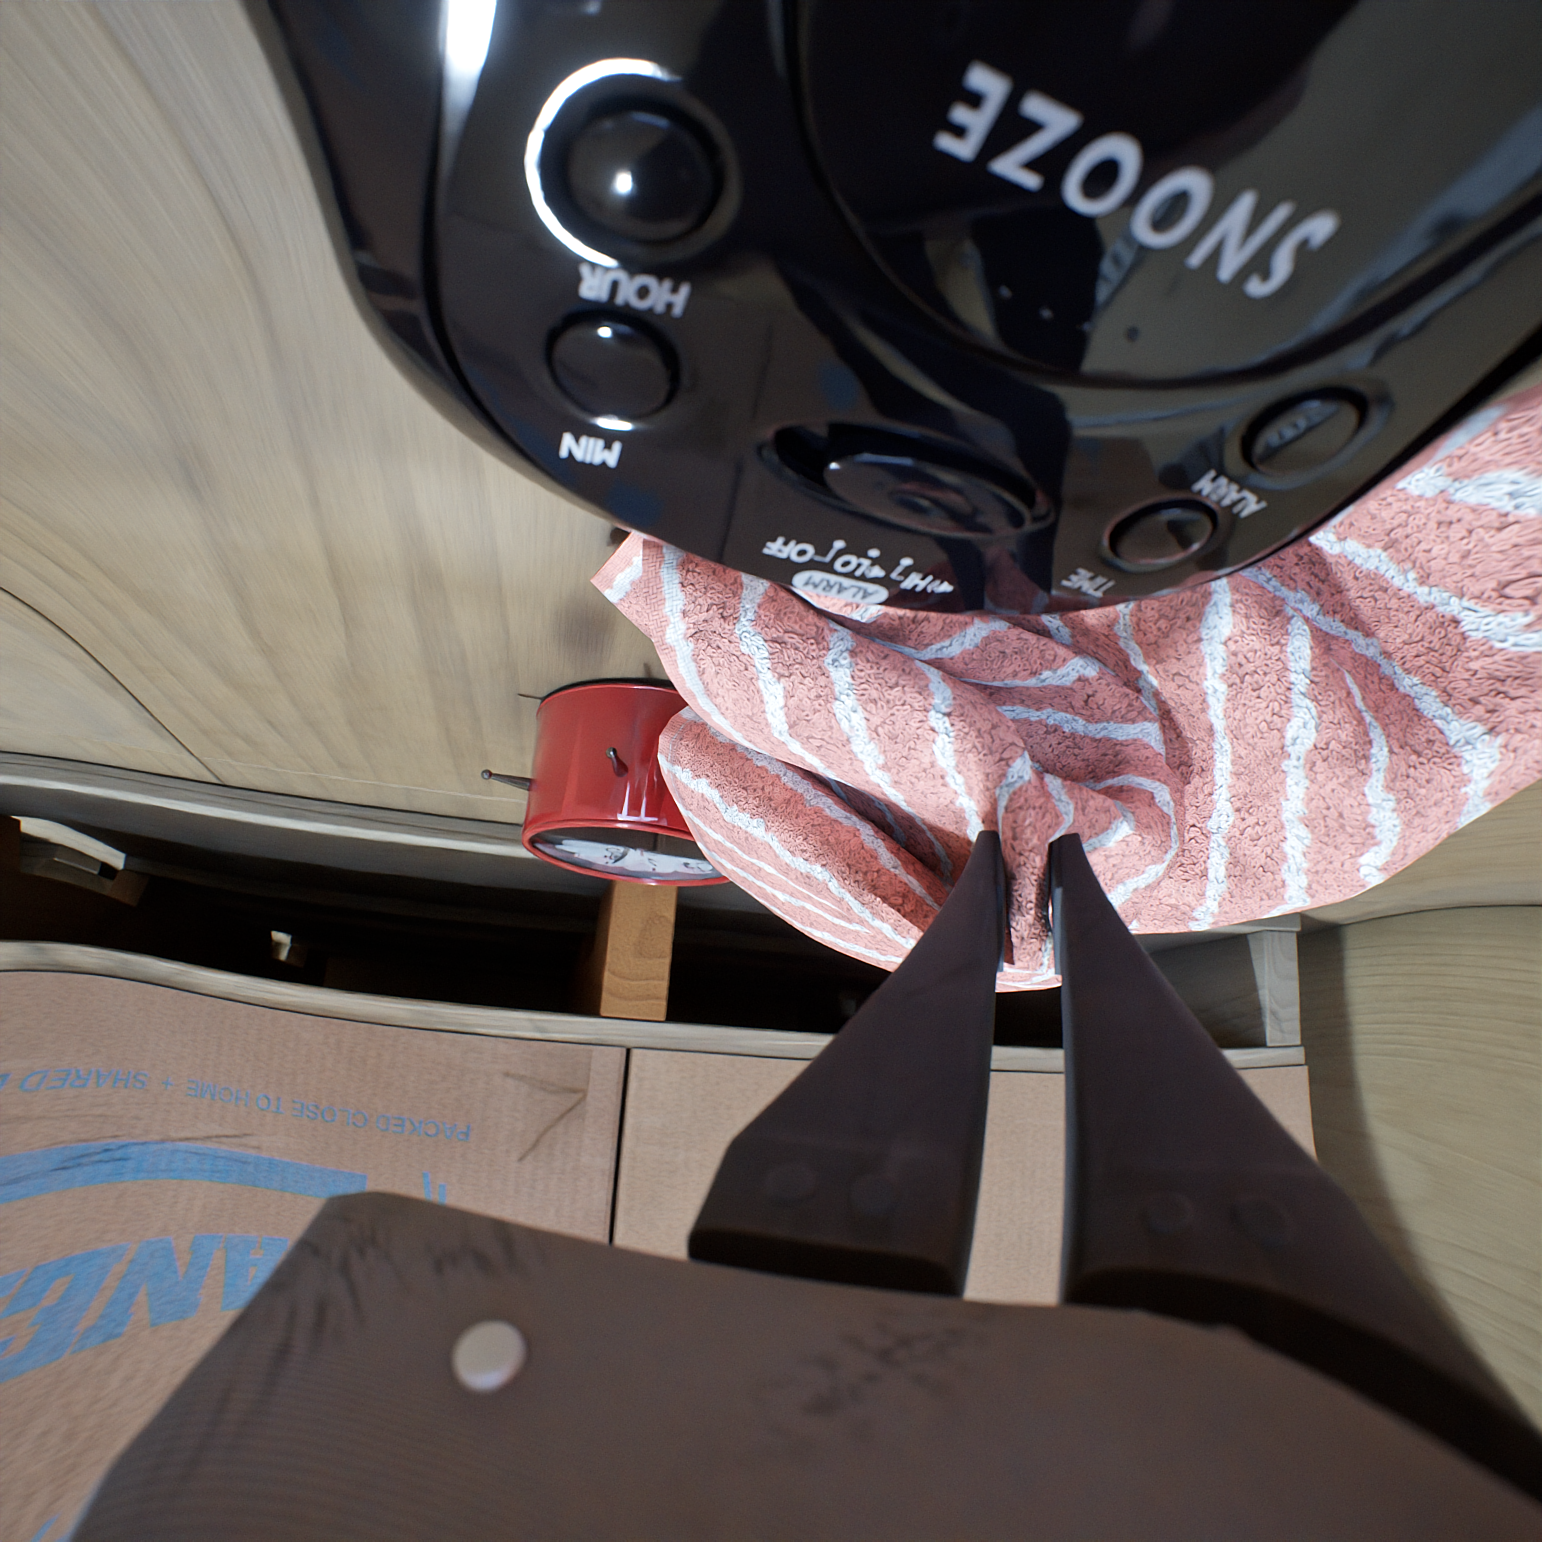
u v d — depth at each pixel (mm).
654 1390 54
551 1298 63
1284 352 67
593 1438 51
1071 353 70
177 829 520
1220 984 626
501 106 54
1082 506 90
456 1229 71
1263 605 134
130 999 406
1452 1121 563
